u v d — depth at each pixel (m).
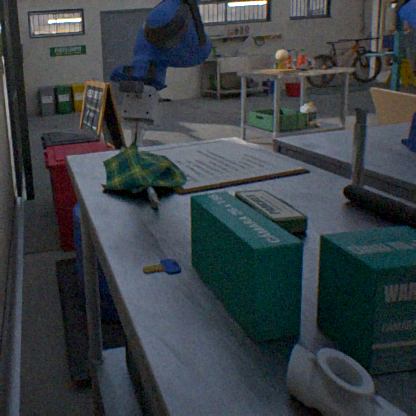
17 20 2.029
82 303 1.223
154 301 0.307
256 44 5.958
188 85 6.000
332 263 0.248
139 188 0.539
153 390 0.236
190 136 3.457
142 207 0.493
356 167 0.483
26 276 1.425
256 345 0.254
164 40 0.536
